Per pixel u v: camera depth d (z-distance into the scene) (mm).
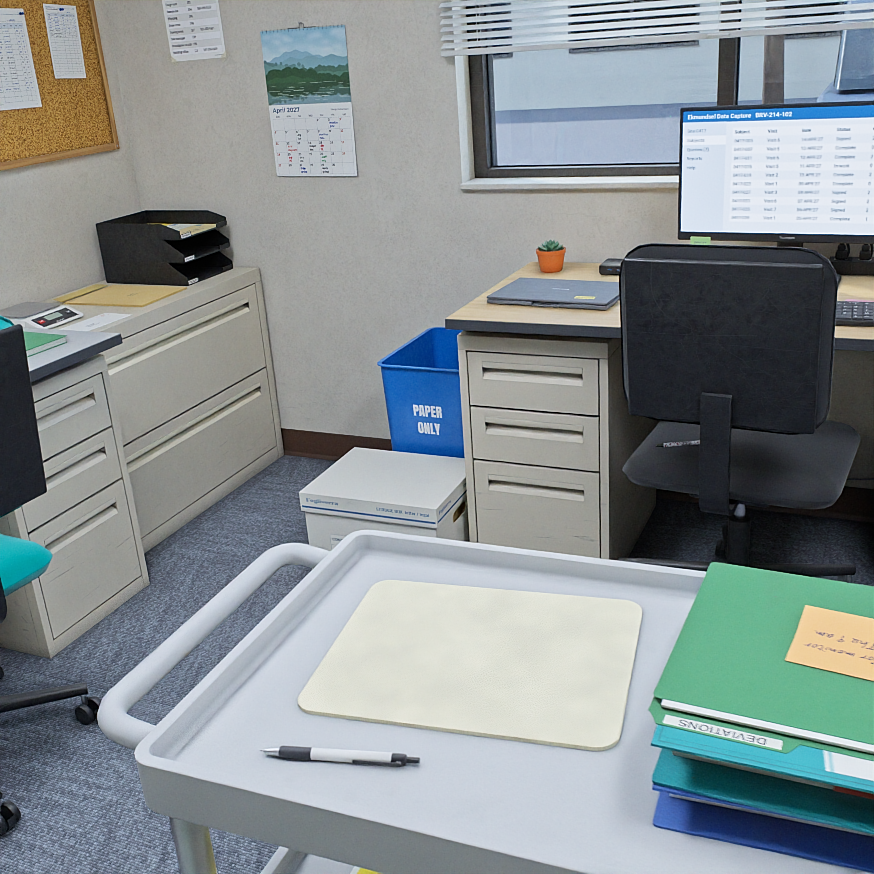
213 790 817
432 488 2704
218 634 2595
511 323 2414
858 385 2695
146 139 3472
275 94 3204
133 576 2802
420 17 2927
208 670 2446
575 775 826
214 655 2506
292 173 3280
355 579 1153
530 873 719
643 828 766
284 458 3678
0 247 3044
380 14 2973
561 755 850
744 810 772
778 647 829
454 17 2899
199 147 3396
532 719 890
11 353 1849
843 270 2605
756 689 782
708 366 2038
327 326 3446
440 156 3056
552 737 866
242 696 959
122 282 3360
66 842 1939
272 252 3429
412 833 749
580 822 777
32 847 1933
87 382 2572
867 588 898
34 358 2406
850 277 2579
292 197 3319
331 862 1117
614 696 912
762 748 729
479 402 2604
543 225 3002
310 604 1105
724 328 1986
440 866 750
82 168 3317
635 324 2071
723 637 848
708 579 933
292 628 1065
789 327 1924
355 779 840
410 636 1028
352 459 2931
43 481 1985
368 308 3353
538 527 2668
